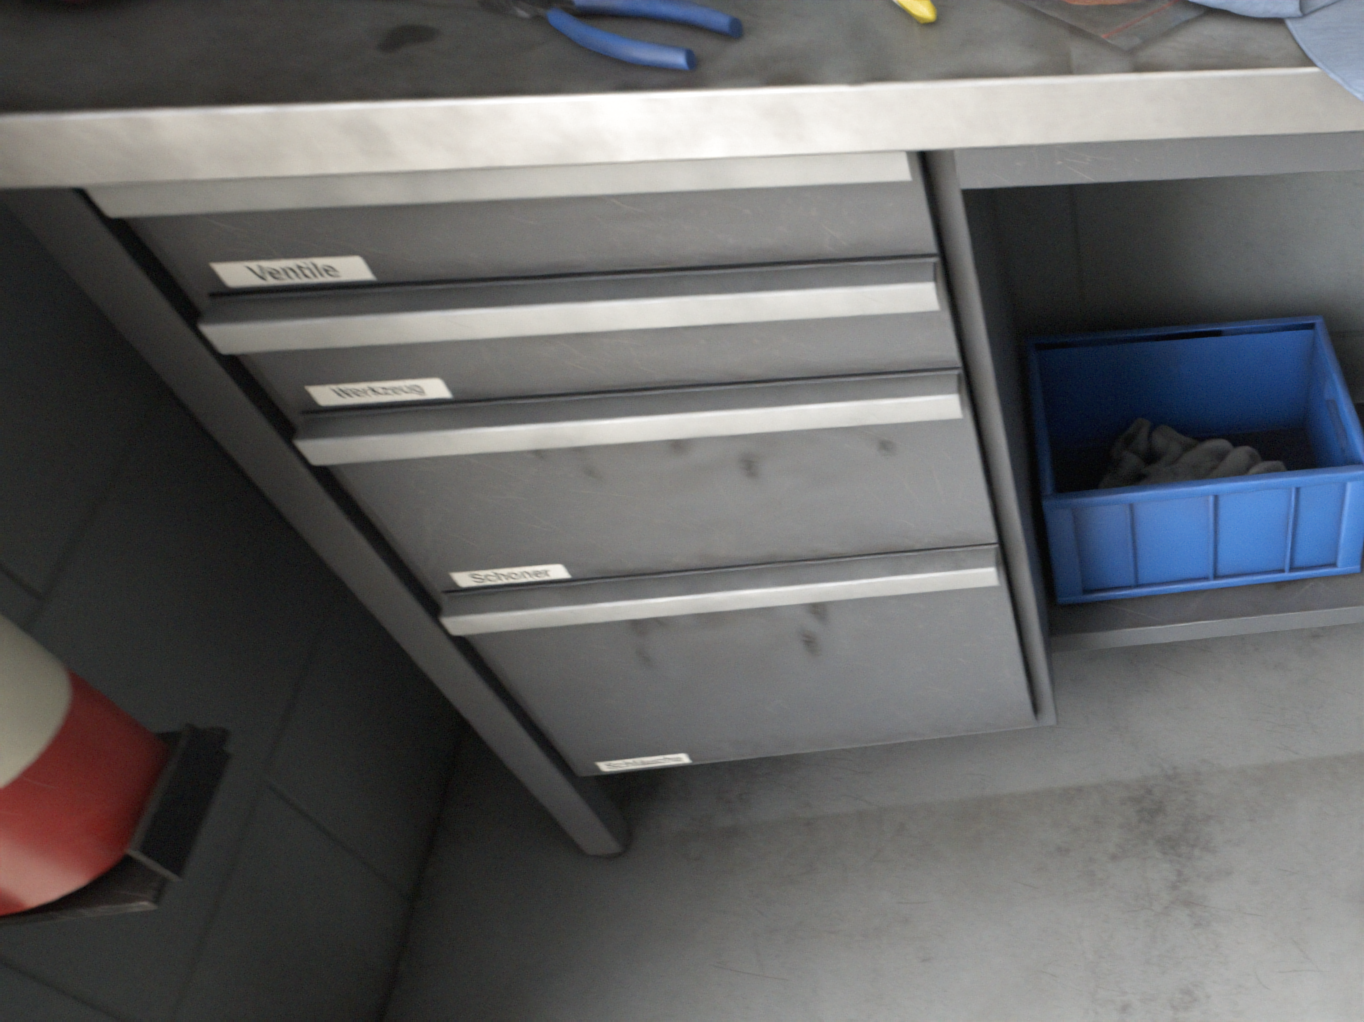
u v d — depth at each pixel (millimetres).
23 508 861
